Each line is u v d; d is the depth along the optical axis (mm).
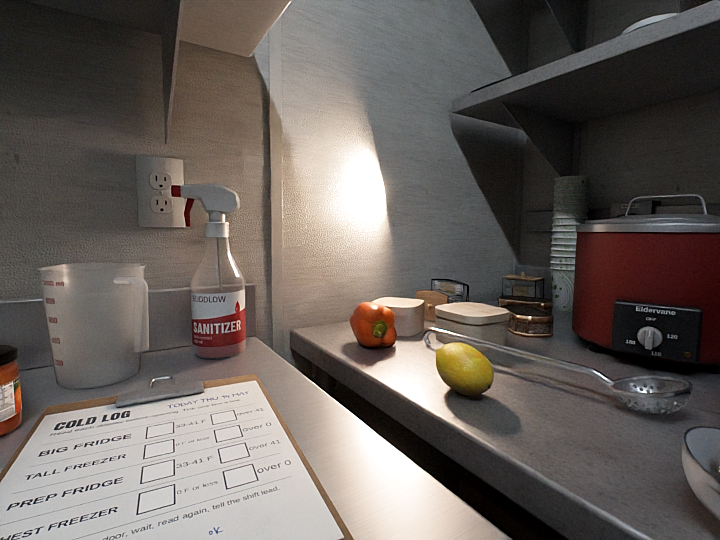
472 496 825
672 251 531
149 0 513
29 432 362
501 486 341
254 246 717
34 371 527
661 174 852
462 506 275
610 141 937
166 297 621
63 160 556
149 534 241
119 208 597
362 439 362
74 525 248
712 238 513
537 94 798
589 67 665
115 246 598
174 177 631
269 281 738
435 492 289
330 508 266
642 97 811
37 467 307
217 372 528
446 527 255
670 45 585
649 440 364
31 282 546
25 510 260
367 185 844
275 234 736
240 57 679
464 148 999
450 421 398
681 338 518
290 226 753
